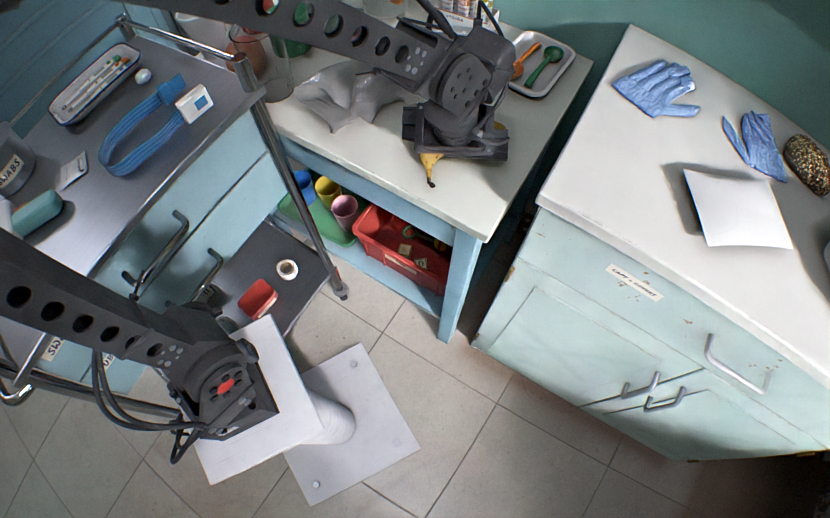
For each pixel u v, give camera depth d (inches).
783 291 15.44
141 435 43.02
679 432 30.80
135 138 19.11
